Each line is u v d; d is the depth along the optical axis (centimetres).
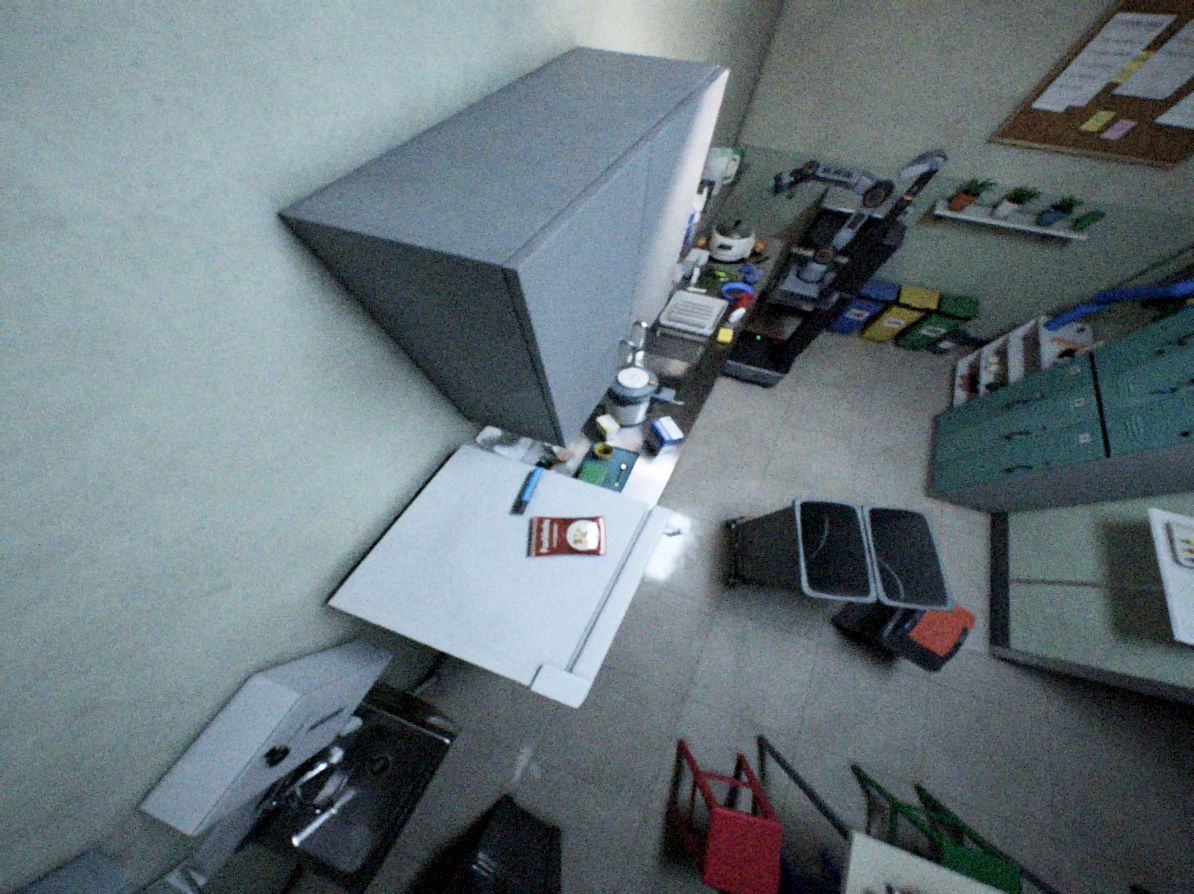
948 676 187.4
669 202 67.3
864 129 198.9
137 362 34.1
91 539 37.4
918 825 135.3
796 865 153.1
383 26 38.6
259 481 50.8
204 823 58.0
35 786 43.9
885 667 188.9
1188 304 170.6
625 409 138.2
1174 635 126.0
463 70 48.7
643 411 143.2
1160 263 211.1
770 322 313.3
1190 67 148.0
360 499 71.7
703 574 210.2
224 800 59.8
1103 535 173.2
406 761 114.0
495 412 79.6
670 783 165.2
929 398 275.6
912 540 146.0
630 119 50.3
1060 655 165.9
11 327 27.2
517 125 48.8
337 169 41.1
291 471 54.7
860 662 189.8
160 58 27.4
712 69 60.2
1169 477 149.9
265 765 65.8
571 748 170.8
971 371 283.7
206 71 29.6
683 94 54.8
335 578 76.7
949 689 184.6
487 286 38.0
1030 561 196.7
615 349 84.9
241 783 61.8
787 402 271.6
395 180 41.4
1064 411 177.2
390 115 43.3
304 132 37.0
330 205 38.7
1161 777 169.0
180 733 59.7
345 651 88.4
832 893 133.9
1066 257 223.9
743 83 175.4
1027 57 159.7
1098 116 167.3
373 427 65.5
